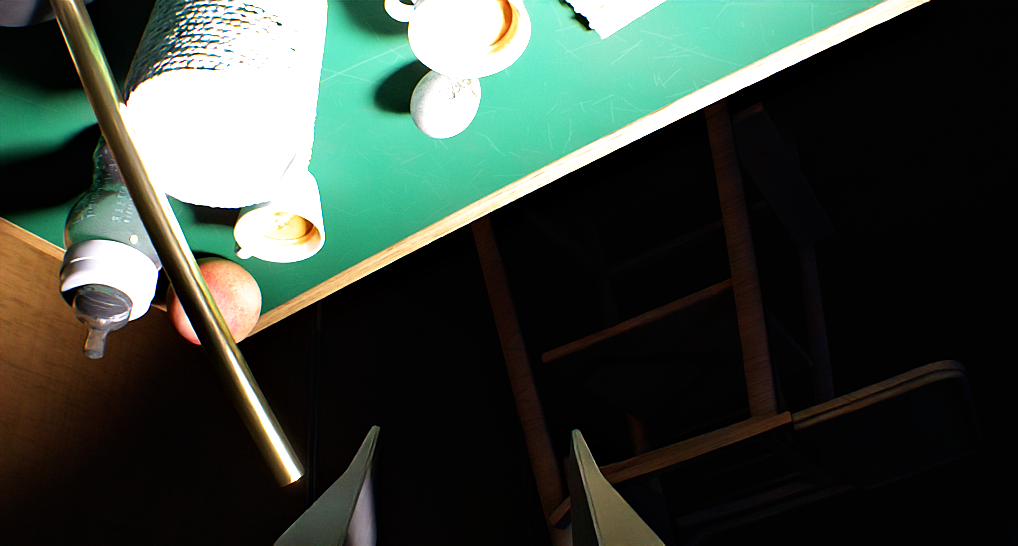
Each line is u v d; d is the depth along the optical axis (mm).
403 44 471
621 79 513
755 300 986
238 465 1095
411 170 571
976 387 3116
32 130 487
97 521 863
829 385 1264
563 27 472
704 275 2087
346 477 242
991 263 2195
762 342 962
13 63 435
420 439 1485
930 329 2541
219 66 319
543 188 1719
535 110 531
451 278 1803
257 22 344
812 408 867
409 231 633
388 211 609
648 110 540
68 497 842
